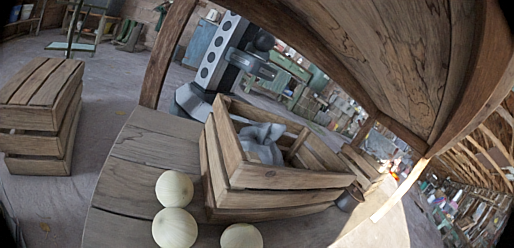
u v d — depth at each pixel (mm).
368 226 779
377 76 524
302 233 321
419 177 9530
